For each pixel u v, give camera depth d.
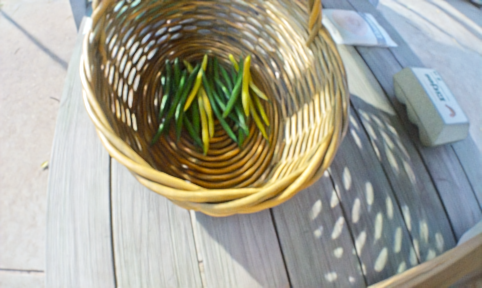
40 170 0.625
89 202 0.342
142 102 0.431
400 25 1.164
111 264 0.301
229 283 0.301
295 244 0.331
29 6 1.083
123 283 0.290
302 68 0.400
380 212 0.359
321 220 0.350
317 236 0.338
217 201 0.215
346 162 0.402
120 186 0.358
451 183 0.390
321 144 0.247
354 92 0.487
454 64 1.051
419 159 0.414
